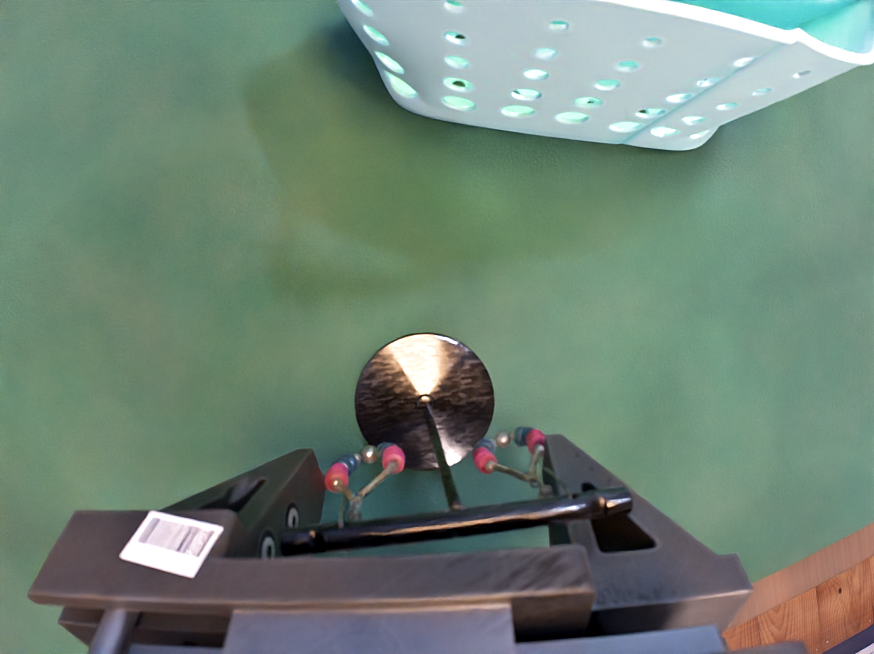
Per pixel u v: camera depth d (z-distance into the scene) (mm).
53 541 200
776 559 230
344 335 204
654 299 215
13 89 185
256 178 197
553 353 212
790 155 216
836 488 231
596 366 214
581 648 66
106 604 69
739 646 1067
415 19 128
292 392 204
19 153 187
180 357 199
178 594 68
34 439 196
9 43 183
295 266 201
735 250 216
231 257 198
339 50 196
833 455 229
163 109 191
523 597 66
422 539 92
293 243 200
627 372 216
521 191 206
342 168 199
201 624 74
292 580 69
